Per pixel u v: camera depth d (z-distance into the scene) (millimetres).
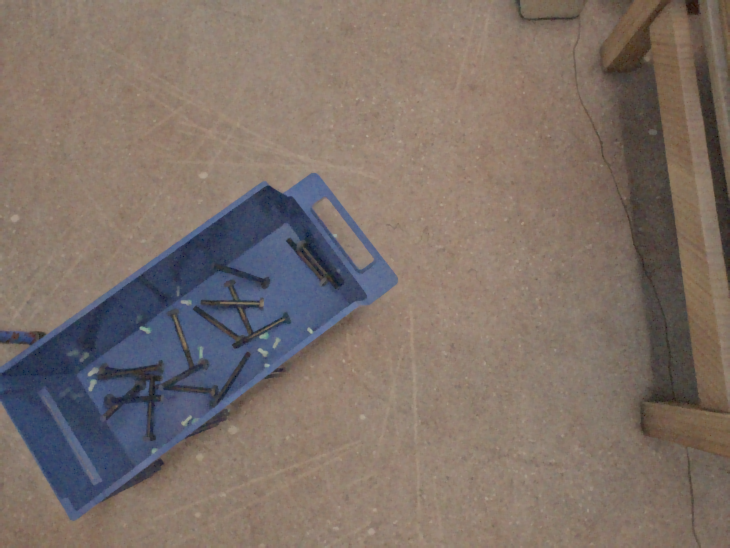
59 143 857
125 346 788
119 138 859
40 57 890
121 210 834
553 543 735
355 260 817
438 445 762
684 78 677
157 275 679
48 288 809
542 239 823
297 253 806
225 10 907
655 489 749
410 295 805
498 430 766
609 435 764
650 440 762
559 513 743
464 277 811
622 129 860
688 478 752
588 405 772
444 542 736
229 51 890
